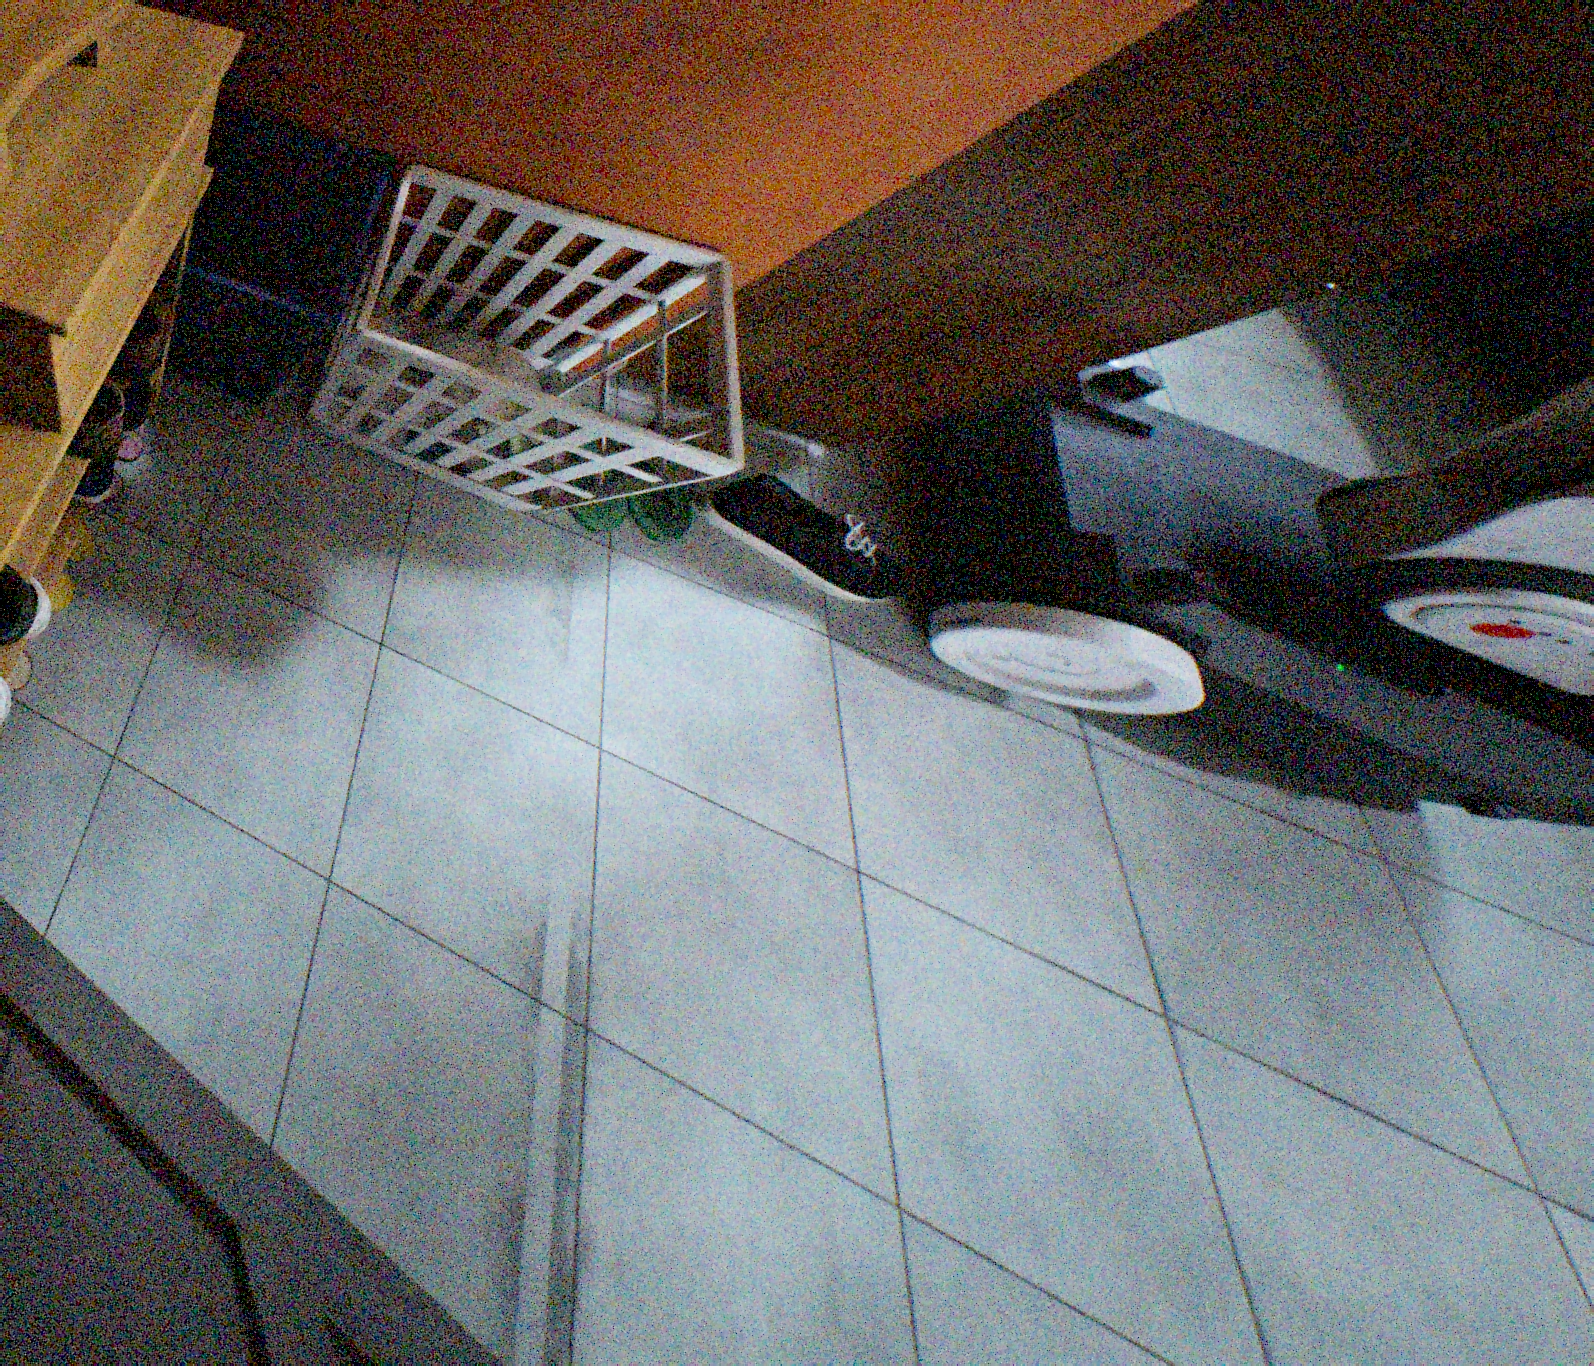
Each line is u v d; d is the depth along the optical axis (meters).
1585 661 0.660
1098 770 0.845
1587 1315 0.612
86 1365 0.324
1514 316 1.120
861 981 0.739
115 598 0.967
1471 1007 0.724
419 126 0.917
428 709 0.887
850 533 0.909
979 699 0.889
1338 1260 0.630
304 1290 0.492
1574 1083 0.693
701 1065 0.704
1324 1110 0.683
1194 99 0.592
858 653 0.921
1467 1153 0.667
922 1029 0.718
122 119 0.408
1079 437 0.894
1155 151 0.631
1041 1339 0.607
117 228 0.359
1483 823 0.813
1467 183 0.561
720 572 0.982
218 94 1.026
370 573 0.984
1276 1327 0.610
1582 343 1.052
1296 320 1.222
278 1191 0.598
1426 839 0.804
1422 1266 0.628
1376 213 0.599
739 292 0.943
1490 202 0.564
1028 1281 0.625
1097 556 0.798
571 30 0.738
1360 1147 0.669
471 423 1.018
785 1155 0.669
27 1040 0.558
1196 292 0.706
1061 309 0.777
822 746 0.861
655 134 0.788
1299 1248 0.635
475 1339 0.601
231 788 0.840
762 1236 0.641
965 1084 0.695
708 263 0.867
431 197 1.005
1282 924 0.763
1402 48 0.520
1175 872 0.789
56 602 0.951
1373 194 0.591
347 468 1.075
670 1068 0.703
